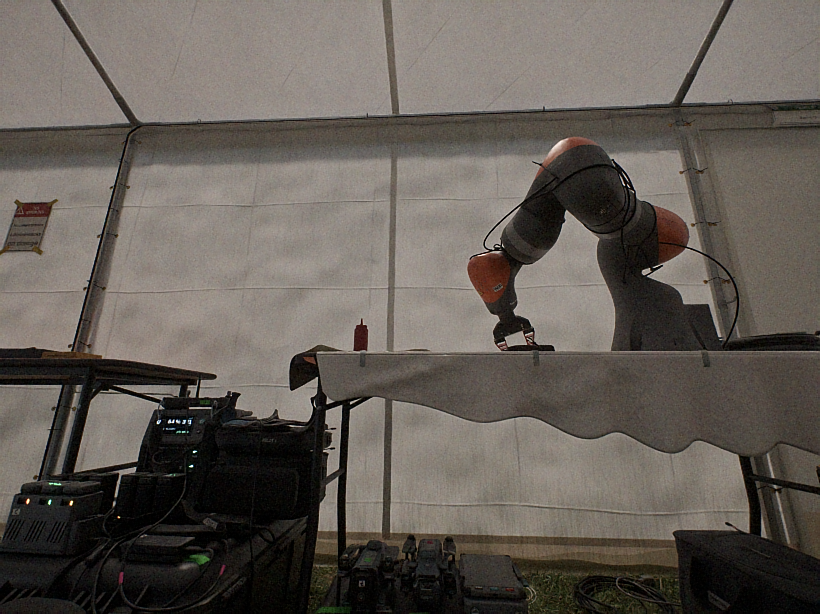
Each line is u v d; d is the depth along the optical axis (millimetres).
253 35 1796
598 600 1201
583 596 1181
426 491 1523
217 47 1844
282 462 1024
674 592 1268
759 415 841
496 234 1816
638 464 1507
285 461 1028
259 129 2076
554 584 1288
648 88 1953
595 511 1470
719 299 1668
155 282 1846
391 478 1543
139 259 1890
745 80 1910
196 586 694
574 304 1706
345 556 836
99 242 1889
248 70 1925
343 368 928
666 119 1950
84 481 909
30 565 713
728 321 1637
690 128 1924
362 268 1808
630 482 1491
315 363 937
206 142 2068
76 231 1953
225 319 1775
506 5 1676
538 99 2010
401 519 1499
